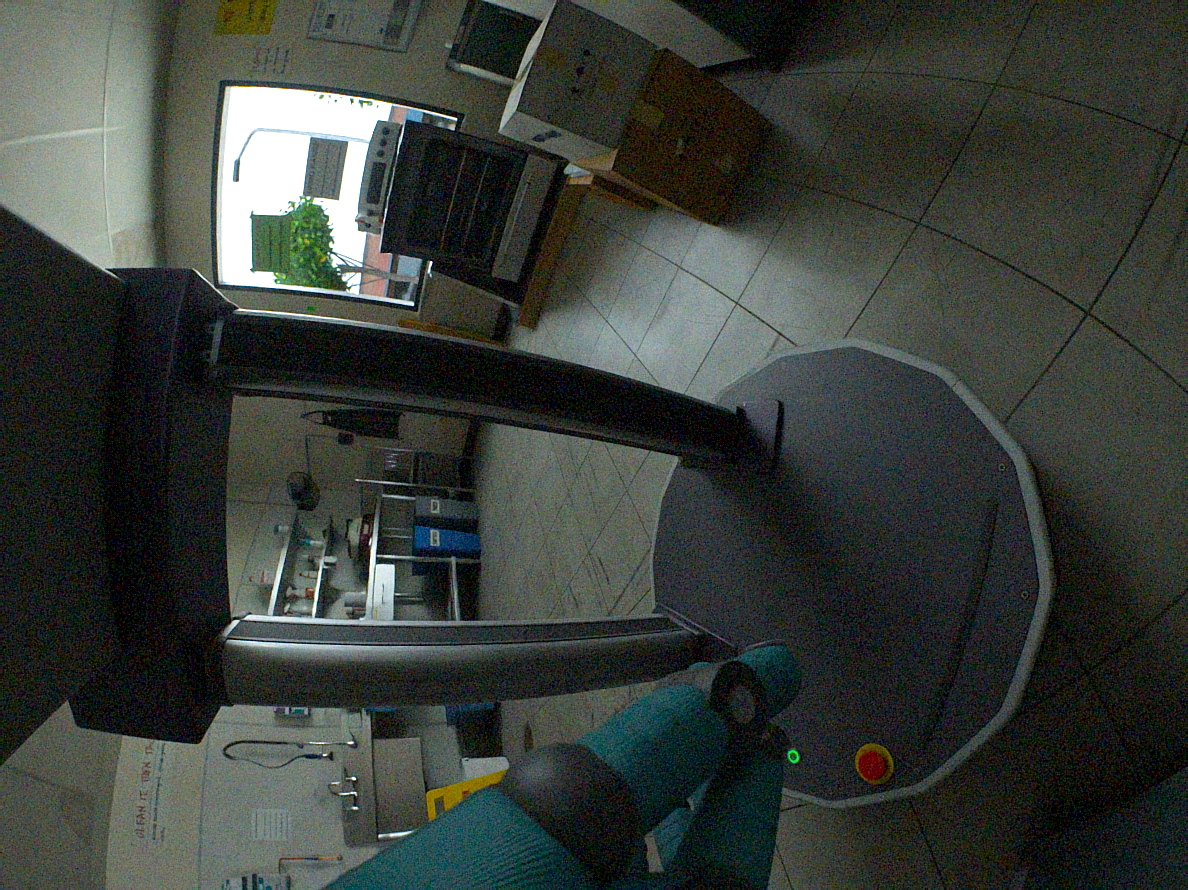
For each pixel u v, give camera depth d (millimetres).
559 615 1719
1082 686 241
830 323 634
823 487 425
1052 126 180
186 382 258
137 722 247
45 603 146
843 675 376
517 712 2178
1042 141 205
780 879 592
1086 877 123
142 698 250
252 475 3370
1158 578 170
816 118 573
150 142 1084
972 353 400
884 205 490
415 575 3252
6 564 111
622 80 609
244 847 1602
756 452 517
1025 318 317
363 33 1227
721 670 64
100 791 1215
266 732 2158
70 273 128
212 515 345
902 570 329
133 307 204
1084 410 259
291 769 2080
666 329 1129
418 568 3188
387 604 2595
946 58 274
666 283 1131
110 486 221
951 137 336
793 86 603
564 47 536
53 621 153
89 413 187
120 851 1133
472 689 444
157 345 223
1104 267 194
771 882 608
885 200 485
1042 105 176
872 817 470
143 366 220
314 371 321
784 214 706
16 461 117
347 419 3237
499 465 2878
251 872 1520
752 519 526
